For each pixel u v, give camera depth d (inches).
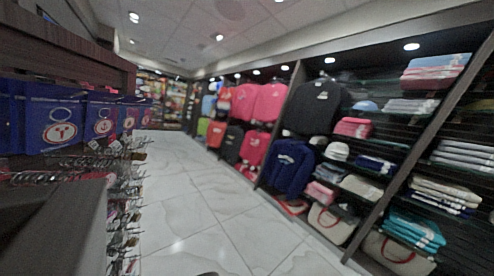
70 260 2.88
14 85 5.43
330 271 43.05
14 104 5.60
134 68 14.69
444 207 33.17
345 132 48.33
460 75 36.22
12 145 5.94
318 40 53.96
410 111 37.62
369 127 44.12
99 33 90.13
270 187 80.67
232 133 97.00
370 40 42.44
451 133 40.46
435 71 34.64
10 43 6.64
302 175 57.47
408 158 36.07
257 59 80.82
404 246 43.99
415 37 36.52
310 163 56.17
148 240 42.56
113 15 77.25
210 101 143.43
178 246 42.38
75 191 4.72
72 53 9.24
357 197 56.33
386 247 44.19
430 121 38.45
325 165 52.67
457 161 32.22
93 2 68.32
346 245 49.50
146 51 130.95
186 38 89.33
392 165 39.65
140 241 41.86
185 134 188.01
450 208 32.70
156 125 184.26
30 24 6.81
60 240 3.21
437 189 33.94
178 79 183.92
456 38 34.45
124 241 15.71
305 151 56.85
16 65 6.99
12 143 5.92
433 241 34.04
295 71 62.88
